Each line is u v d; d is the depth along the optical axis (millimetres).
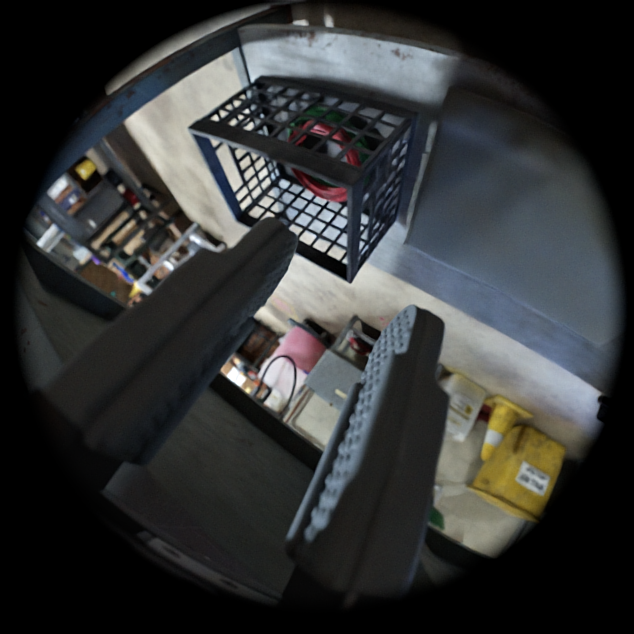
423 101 440
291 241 81
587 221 408
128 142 1928
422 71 397
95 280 2638
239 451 463
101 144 1699
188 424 415
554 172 380
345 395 1791
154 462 166
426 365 65
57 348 198
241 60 575
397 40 384
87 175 3298
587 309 546
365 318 1997
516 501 1522
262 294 81
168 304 52
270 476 447
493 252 609
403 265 879
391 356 66
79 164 3319
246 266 65
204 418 499
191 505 151
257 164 1228
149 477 150
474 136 421
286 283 2463
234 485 328
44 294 273
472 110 383
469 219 580
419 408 57
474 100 374
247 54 547
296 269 2027
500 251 594
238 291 60
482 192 509
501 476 1634
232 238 2339
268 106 512
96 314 590
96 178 3594
